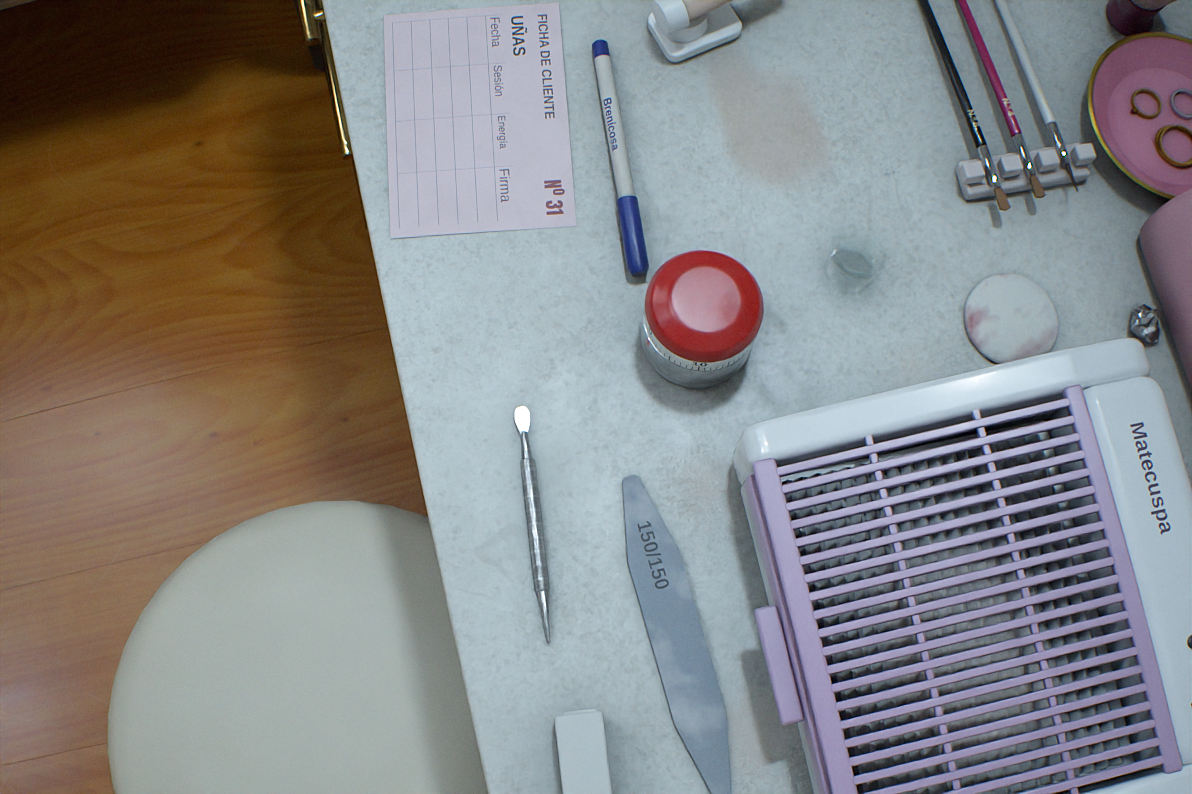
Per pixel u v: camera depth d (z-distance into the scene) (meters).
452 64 0.841
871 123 0.832
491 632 0.790
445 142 0.832
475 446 0.806
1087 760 0.691
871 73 0.837
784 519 0.727
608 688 0.785
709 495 0.800
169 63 1.667
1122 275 0.815
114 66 1.669
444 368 0.813
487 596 0.793
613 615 0.791
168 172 1.645
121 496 1.587
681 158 0.830
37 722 1.551
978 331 0.807
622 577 0.794
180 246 1.630
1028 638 0.702
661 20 0.811
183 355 1.610
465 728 1.023
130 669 1.044
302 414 1.597
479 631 0.791
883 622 0.715
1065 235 0.820
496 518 0.800
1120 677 0.694
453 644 1.033
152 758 1.028
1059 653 0.699
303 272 1.622
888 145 0.829
